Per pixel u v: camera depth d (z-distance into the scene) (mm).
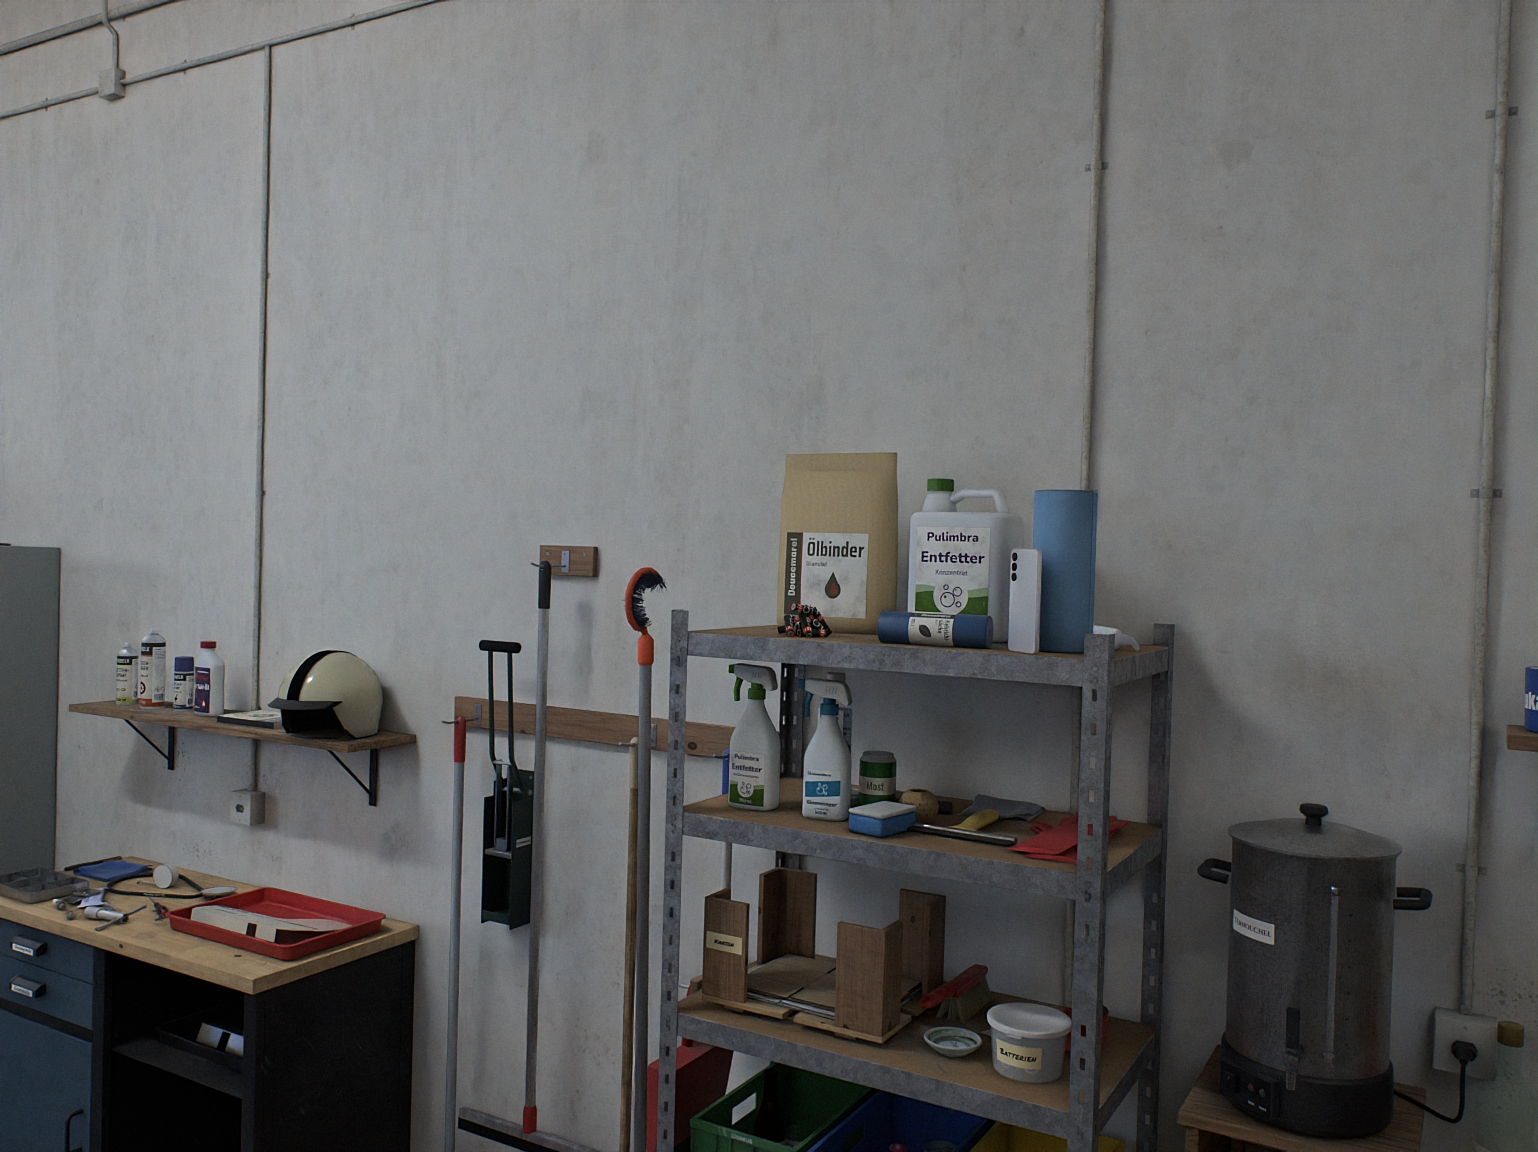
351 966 2992
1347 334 2085
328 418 3334
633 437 2827
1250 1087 1845
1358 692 2078
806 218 2602
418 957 3169
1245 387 2167
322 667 3038
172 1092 3240
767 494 2651
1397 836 2049
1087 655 1852
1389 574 2054
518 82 2997
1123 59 2272
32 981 3186
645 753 2234
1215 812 2193
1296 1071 1772
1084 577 1988
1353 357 2081
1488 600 1984
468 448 3081
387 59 3219
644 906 2247
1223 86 2184
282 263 3425
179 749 3655
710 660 2724
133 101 3760
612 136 2856
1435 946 2022
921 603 2231
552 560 2924
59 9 3952
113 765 3817
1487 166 1984
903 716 2493
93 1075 3070
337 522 3317
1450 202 2010
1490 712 1983
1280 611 2139
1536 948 1952
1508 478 1970
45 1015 3173
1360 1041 1806
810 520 2361
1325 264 2102
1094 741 1847
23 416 4059
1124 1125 2274
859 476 2343
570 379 2919
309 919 3123
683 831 2218
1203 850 2203
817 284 2589
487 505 3050
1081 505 1980
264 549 3465
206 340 3590
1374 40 2065
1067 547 1977
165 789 3688
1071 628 1980
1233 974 1914
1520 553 1962
